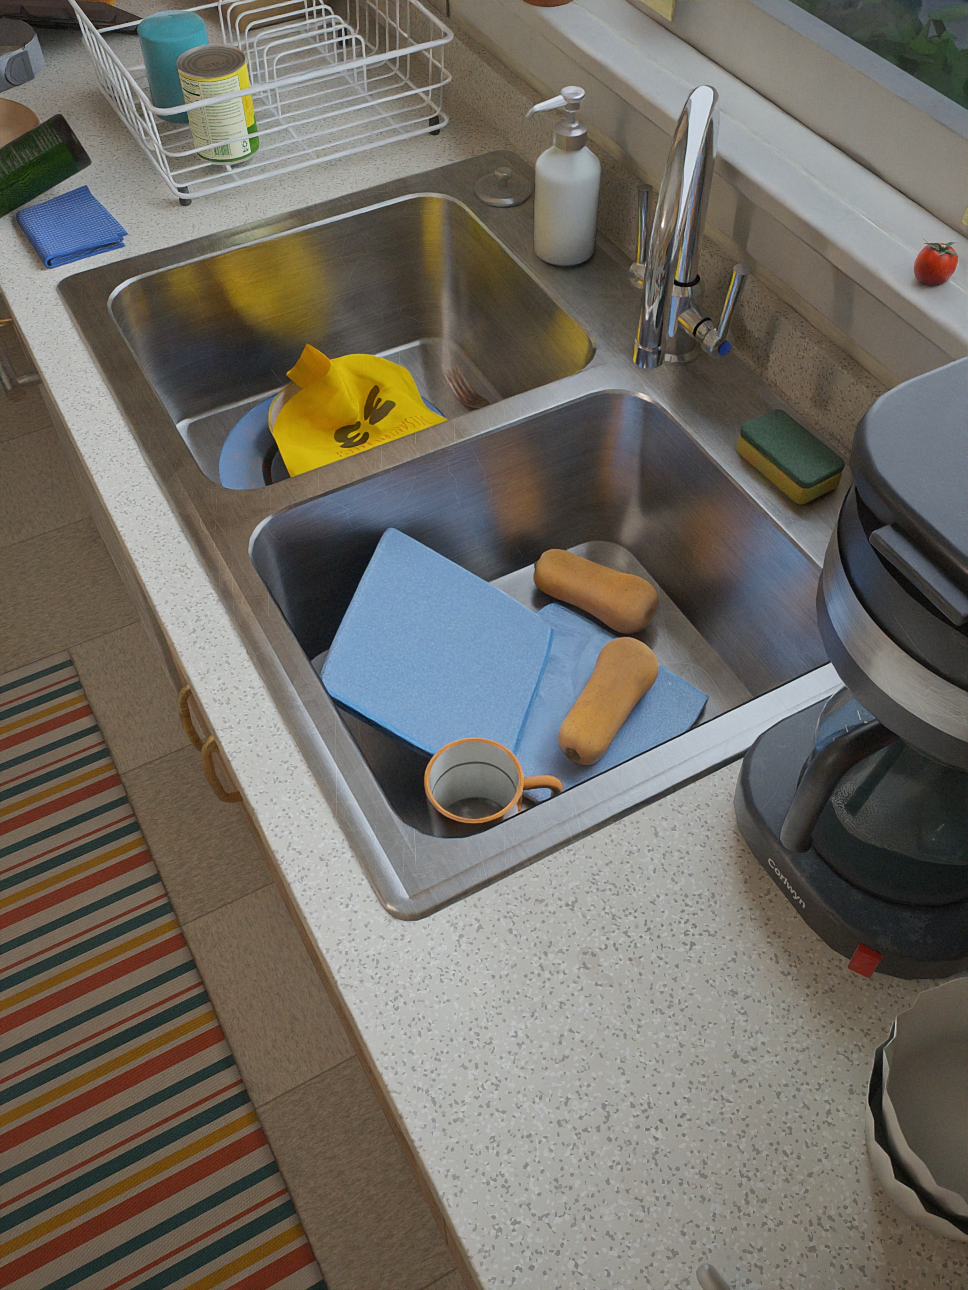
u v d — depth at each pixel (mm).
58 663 2055
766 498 1015
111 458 1057
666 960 754
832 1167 675
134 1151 1544
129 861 1811
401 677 1019
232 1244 1473
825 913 731
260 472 1302
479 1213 661
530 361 1295
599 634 1149
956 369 589
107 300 1203
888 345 961
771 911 775
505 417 1084
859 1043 720
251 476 1294
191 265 1250
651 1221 658
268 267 1296
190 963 1706
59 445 2420
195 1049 1628
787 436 1023
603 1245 651
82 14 1344
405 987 745
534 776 966
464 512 1125
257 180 1350
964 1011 659
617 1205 663
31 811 1868
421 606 1062
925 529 521
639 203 1086
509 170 1306
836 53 983
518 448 1103
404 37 1548
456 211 1326
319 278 1337
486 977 748
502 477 1119
